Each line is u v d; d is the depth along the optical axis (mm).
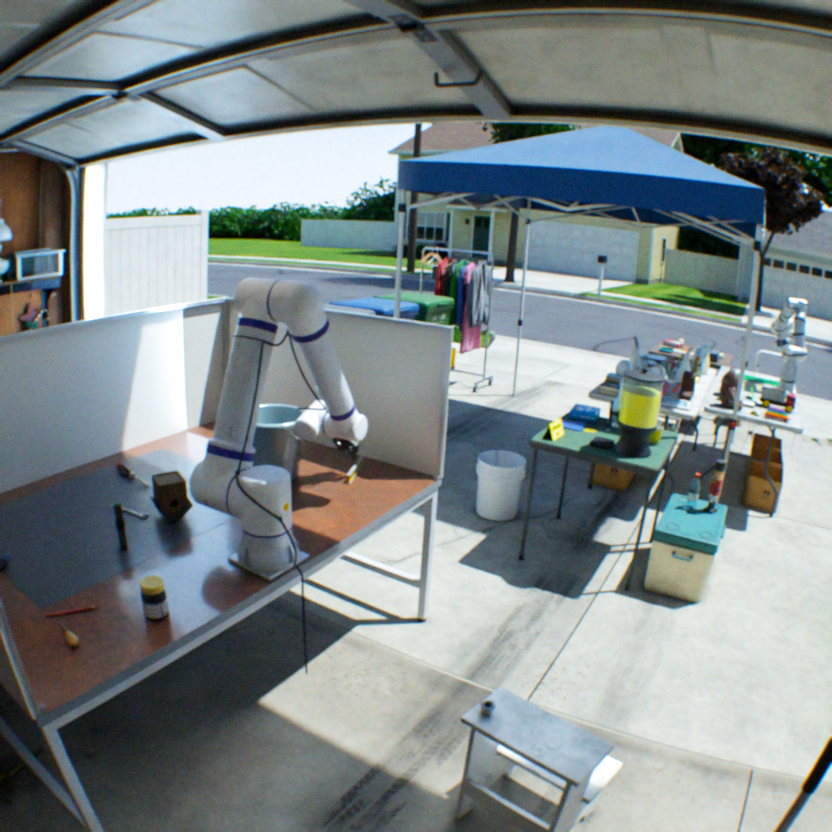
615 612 2978
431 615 2938
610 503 4252
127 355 2666
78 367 2444
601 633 2808
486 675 2517
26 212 2901
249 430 1880
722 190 3126
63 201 3084
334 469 2711
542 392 7035
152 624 1563
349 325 2751
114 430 2681
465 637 2777
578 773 1403
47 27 1061
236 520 2199
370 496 2471
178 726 2064
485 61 1392
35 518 2035
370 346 2719
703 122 1392
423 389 2630
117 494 2306
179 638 1525
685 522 3141
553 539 3728
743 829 1583
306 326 1915
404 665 2565
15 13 915
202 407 3143
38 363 2261
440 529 3803
